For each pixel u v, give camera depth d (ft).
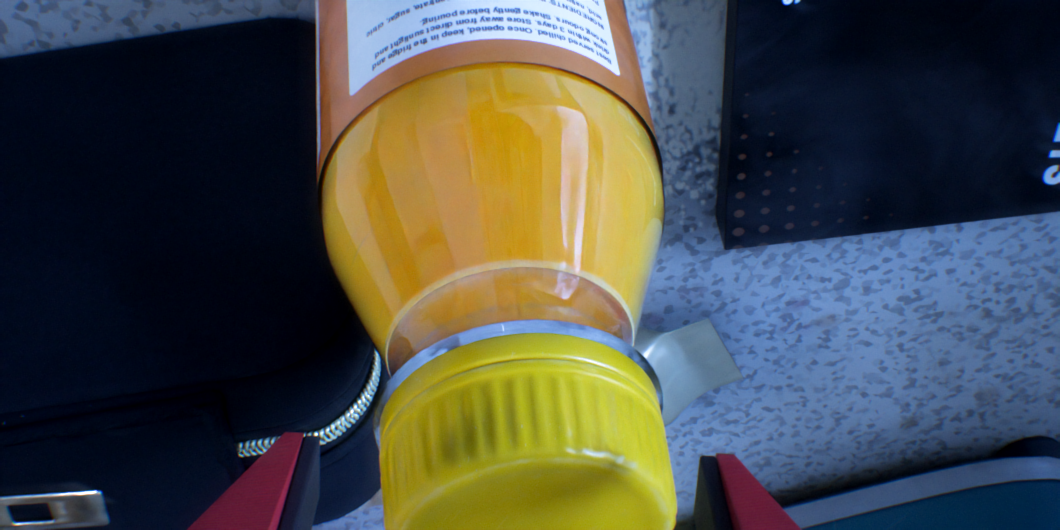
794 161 1.158
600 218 0.724
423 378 0.663
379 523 1.526
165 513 0.907
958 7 1.061
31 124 0.986
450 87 0.737
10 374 0.845
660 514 0.660
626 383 0.664
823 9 1.051
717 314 1.343
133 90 0.999
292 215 0.905
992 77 1.112
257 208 0.912
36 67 1.027
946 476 1.487
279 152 0.944
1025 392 1.481
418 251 0.710
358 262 0.743
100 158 0.956
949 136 1.154
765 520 0.543
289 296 0.862
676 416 1.345
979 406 1.490
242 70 1.000
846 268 1.316
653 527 0.668
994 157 1.176
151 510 0.904
